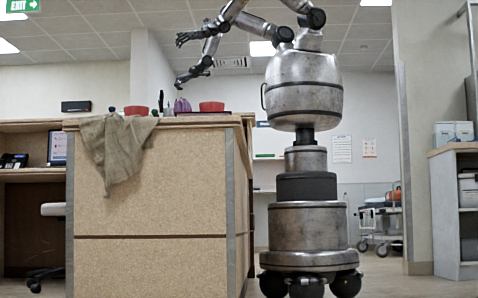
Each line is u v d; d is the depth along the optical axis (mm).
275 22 6785
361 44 7638
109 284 2128
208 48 3164
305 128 2970
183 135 2176
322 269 2686
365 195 8776
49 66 8216
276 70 2921
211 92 9074
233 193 2140
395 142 8842
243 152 2908
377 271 4773
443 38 4477
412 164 4380
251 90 9045
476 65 4440
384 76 8964
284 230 2812
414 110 4425
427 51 4472
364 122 8900
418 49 4477
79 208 2165
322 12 2864
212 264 2117
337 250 2796
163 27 6890
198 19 6647
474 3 4239
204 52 3162
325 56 2903
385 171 8800
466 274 3792
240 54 8039
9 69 8244
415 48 4479
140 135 2147
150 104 6941
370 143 8851
